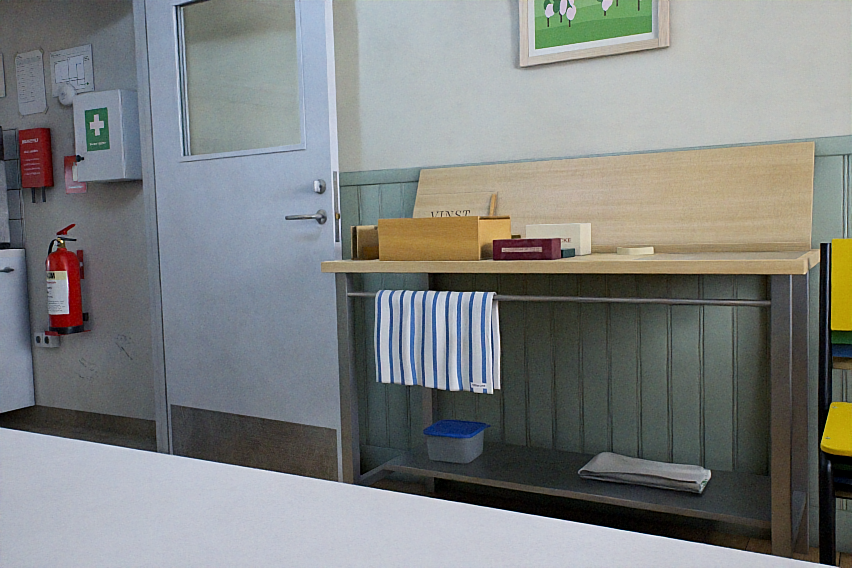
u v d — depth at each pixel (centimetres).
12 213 405.3
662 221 234.9
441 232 218.6
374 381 302.5
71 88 372.1
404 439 297.7
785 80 225.1
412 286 290.9
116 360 375.1
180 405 326.3
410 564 51.6
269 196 289.7
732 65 231.7
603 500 219.1
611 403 257.2
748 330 234.7
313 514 61.2
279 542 55.9
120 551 55.3
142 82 330.8
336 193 275.1
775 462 180.5
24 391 402.8
